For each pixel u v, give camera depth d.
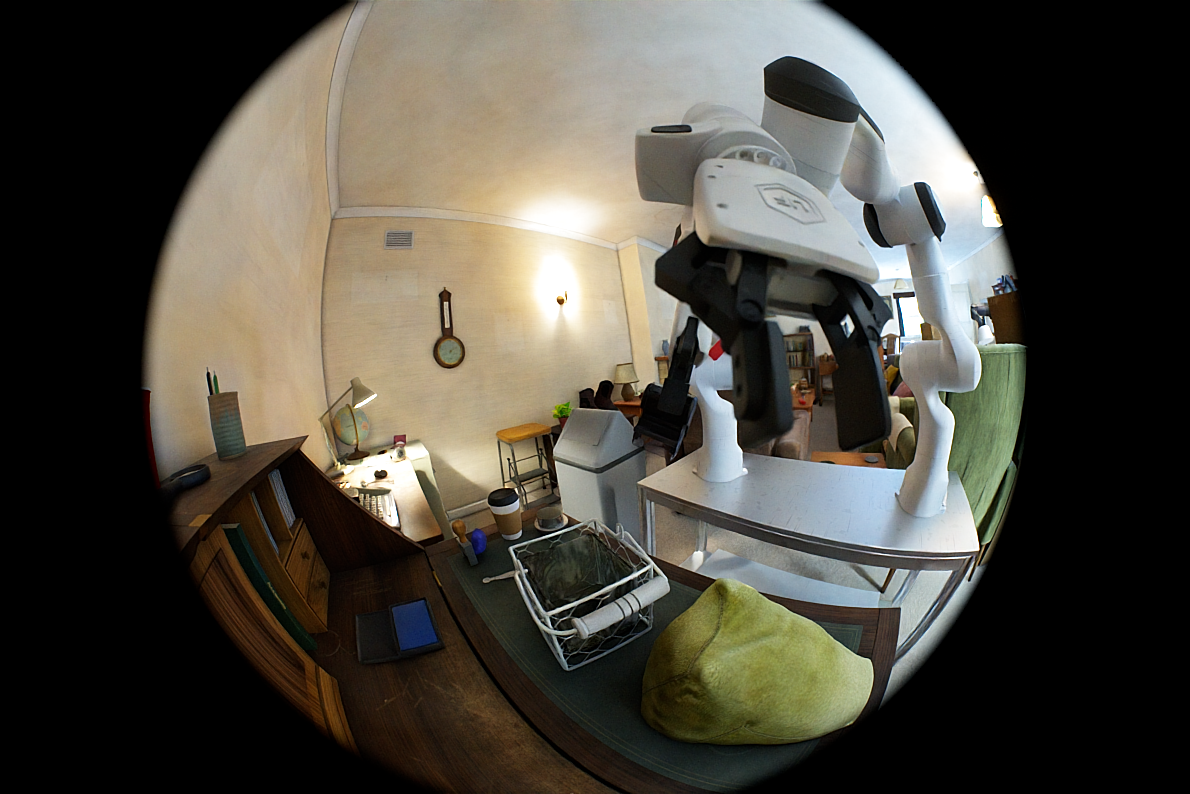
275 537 0.176
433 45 0.361
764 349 0.083
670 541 1.374
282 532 0.190
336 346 1.329
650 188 0.180
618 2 0.281
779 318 3.909
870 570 0.533
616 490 1.248
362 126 0.640
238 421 0.167
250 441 0.308
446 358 1.863
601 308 2.980
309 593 0.166
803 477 0.606
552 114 1.024
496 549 0.464
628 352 3.255
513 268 2.272
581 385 2.753
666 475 0.858
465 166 1.331
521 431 1.934
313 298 1.034
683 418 0.318
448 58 0.472
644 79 0.771
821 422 2.590
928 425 0.234
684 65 0.633
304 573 0.185
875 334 0.072
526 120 1.042
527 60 0.610
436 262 1.814
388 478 0.901
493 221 2.112
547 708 0.133
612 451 1.234
